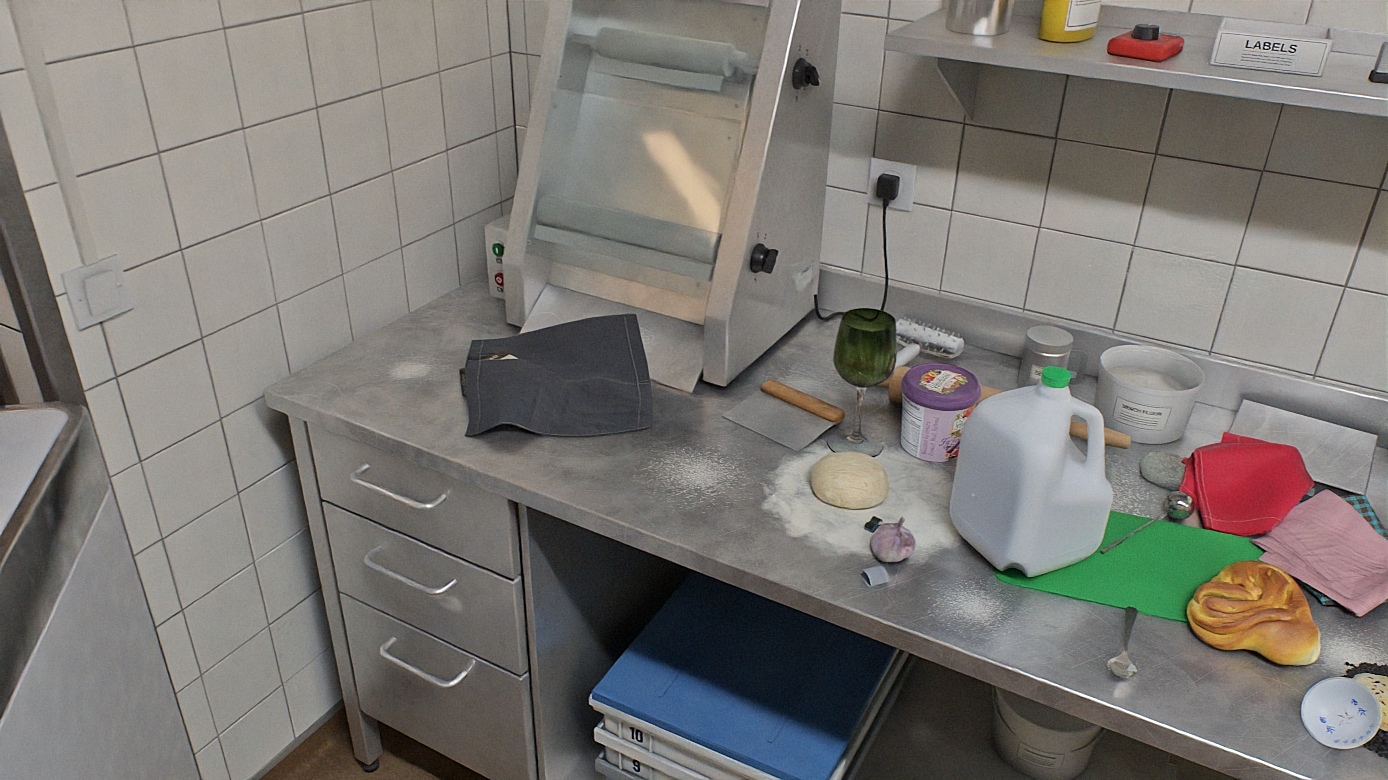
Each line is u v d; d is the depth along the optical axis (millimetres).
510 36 2147
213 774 1970
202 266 1662
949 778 1942
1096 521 1314
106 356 1560
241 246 1716
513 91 2210
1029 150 1726
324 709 2196
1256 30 1404
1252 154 1567
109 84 1457
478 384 1654
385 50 1872
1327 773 1087
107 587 1477
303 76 1734
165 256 1603
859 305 1982
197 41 1555
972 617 1282
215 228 1665
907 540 1354
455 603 1736
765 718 1726
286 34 1685
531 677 1753
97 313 1516
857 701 1761
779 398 1706
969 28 1503
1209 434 1656
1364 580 1319
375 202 1946
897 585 1330
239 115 1649
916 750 1997
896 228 1901
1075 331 1795
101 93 1451
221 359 1740
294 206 1788
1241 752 1109
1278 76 1323
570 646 1813
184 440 1719
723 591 1994
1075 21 1455
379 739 2160
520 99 2200
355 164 1881
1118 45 1395
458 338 1893
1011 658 1223
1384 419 1610
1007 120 1724
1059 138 1697
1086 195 1711
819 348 1884
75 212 1451
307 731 2163
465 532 1641
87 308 1505
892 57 1774
